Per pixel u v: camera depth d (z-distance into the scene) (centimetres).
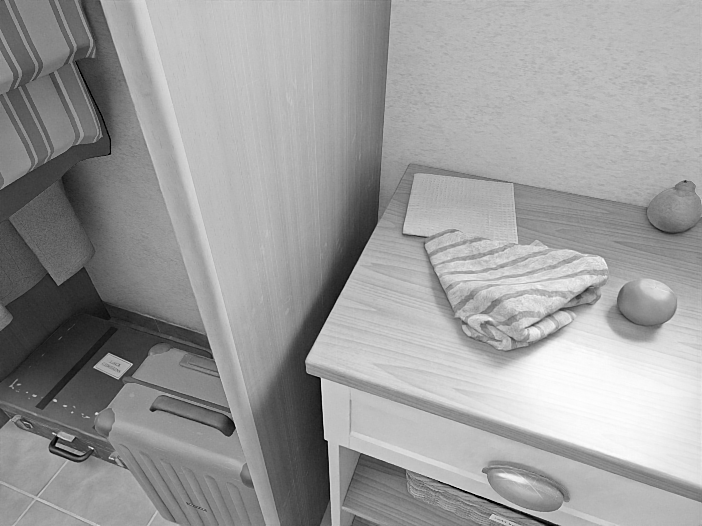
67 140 89.8
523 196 81.9
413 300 63.2
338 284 84.0
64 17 76.7
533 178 85.1
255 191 46.0
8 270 117.6
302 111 51.9
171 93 31.5
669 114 71.3
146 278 153.4
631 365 55.8
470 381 53.9
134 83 30.1
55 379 138.8
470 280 62.0
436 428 57.2
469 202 78.7
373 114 79.1
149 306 164.6
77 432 127.5
